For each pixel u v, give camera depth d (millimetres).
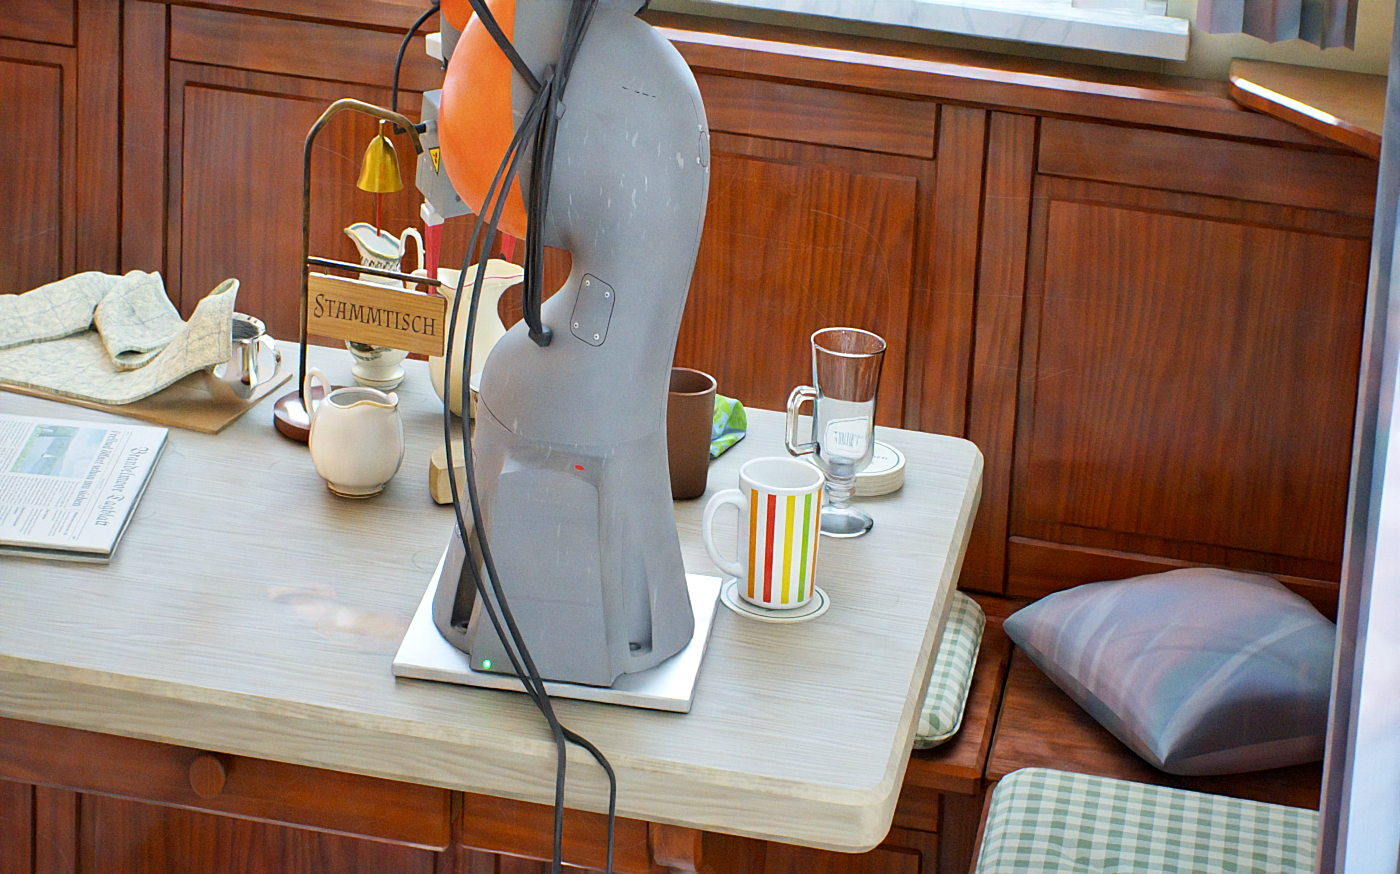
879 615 3367
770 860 4052
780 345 4363
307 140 3642
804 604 3358
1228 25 4064
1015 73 4220
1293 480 4286
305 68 4392
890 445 3778
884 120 4277
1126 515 4332
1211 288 4253
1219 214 4237
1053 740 4015
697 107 3128
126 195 4470
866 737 3122
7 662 3138
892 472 3650
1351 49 4046
